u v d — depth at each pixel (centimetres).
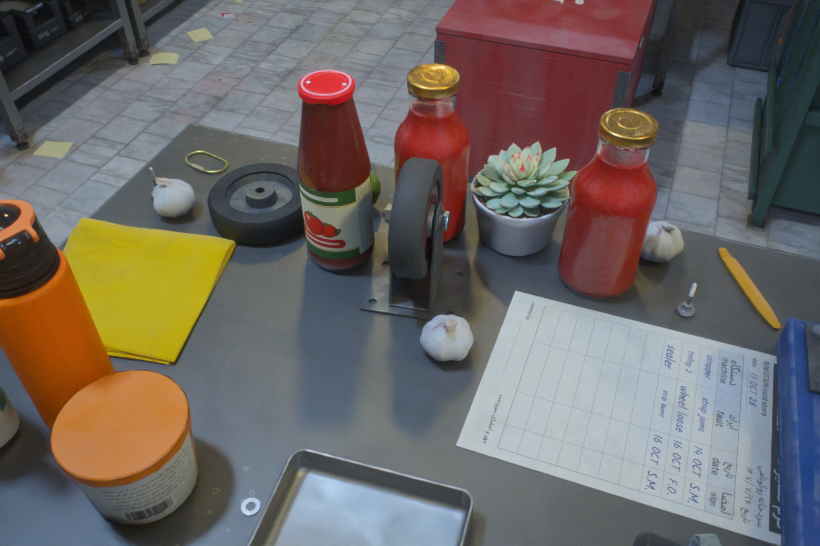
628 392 72.2
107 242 86.7
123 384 62.3
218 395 72.2
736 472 65.9
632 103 282.2
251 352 76.1
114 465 56.8
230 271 84.7
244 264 85.5
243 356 75.7
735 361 75.0
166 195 88.7
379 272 84.0
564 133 216.4
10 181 247.3
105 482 56.1
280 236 87.3
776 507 63.5
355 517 62.6
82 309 62.9
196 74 298.4
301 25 329.6
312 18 334.6
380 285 82.5
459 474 65.9
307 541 61.1
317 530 61.8
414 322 79.0
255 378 73.7
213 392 72.4
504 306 80.7
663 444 68.0
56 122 273.1
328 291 82.4
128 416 60.0
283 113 277.4
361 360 75.3
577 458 66.9
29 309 58.0
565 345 76.5
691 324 78.8
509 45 204.7
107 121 273.6
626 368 74.4
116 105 281.6
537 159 82.4
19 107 280.6
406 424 69.7
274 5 344.4
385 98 285.0
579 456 67.1
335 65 303.6
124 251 86.1
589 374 73.8
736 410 70.7
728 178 248.0
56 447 57.9
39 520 62.8
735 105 281.1
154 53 311.1
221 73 299.0
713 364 74.7
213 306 80.8
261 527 59.7
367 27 328.1
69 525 62.5
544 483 65.3
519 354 75.7
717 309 80.3
